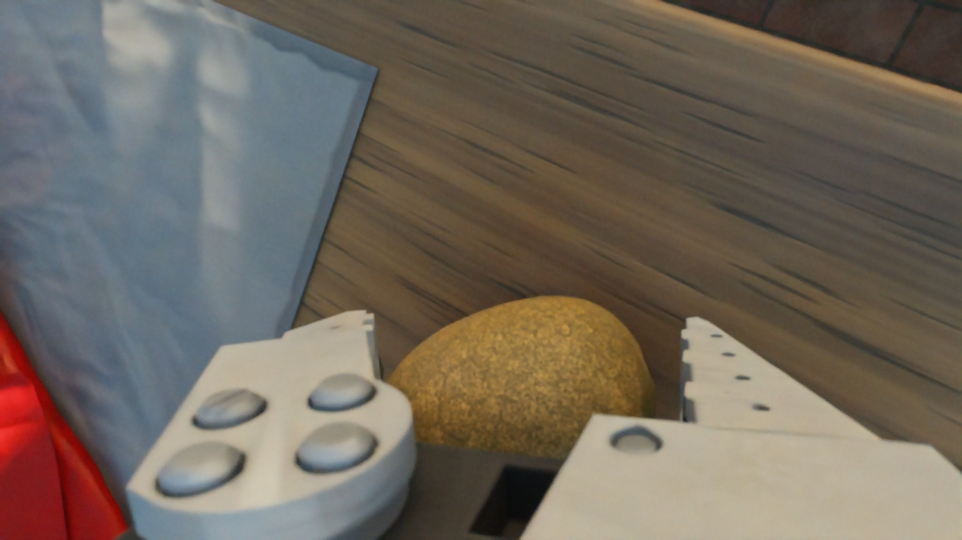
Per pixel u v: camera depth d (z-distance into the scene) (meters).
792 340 0.113
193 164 0.180
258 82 0.167
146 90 0.187
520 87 0.134
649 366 0.124
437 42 0.143
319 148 0.159
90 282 0.205
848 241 0.108
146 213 0.190
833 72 0.108
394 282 0.151
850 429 0.064
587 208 0.129
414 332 0.149
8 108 0.221
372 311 0.155
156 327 0.191
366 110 0.152
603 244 0.127
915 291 0.104
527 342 0.093
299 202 0.162
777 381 0.079
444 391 0.093
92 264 0.204
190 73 0.179
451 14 0.141
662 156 0.121
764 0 0.995
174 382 0.188
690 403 0.075
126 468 0.201
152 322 0.192
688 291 0.120
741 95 0.114
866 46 0.936
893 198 0.105
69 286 0.210
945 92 0.102
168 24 0.182
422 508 0.051
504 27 0.135
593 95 0.127
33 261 0.219
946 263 0.102
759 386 0.077
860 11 0.937
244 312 0.173
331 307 0.160
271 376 0.062
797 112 0.110
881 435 0.107
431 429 0.092
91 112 0.200
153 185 0.188
